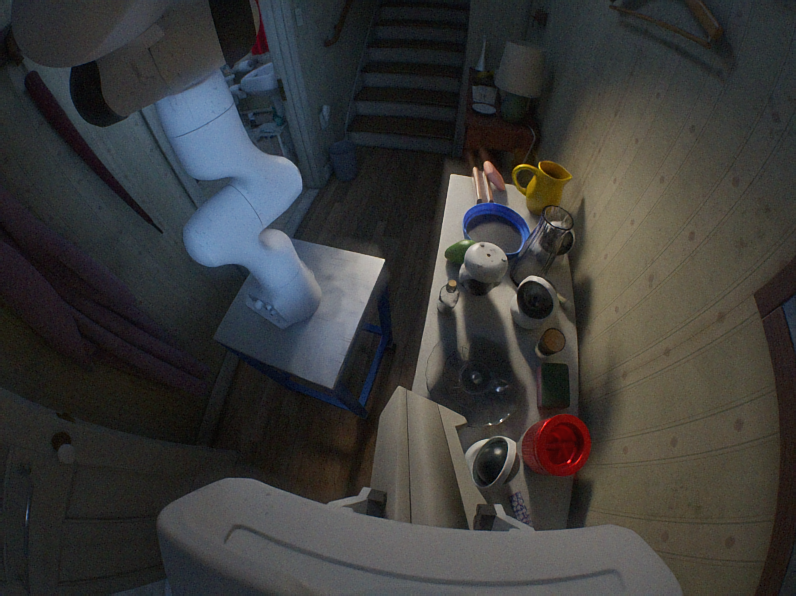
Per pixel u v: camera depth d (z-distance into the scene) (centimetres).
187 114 25.3
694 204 25.6
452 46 198.2
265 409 125.7
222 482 9.9
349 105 210.5
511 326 59.3
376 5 189.0
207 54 17.2
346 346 68.8
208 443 112.9
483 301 62.5
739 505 9.3
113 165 51.9
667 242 32.2
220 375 123.1
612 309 47.2
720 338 20.0
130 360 61.9
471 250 54.7
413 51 204.6
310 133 163.7
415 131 210.1
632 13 25.2
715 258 21.9
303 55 127.0
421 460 18.8
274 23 97.7
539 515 39.8
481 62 140.1
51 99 21.4
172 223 82.8
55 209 36.5
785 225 10.1
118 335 58.9
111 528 40.7
